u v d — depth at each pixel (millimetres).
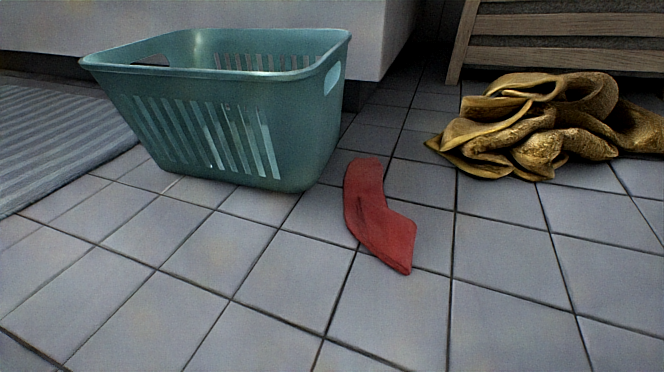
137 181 428
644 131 392
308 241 318
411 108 582
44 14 674
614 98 396
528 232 311
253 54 472
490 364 214
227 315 255
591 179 374
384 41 440
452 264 287
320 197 376
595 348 220
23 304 277
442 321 241
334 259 297
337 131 455
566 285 263
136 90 335
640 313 239
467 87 652
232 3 479
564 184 370
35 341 248
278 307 259
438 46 952
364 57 451
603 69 545
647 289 254
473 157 379
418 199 363
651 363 210
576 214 328
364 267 287
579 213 329
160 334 245
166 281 287
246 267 295
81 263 311
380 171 401
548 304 249
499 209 341
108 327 253
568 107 409
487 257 288
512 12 554
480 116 407
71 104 687
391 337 233
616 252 285
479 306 249
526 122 372
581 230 309
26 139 550
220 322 251
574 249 291
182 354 232
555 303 248
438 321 241
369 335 235
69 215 375
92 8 606
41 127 591
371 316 248
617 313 239
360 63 459
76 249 328
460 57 623
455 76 651
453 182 385
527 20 545
